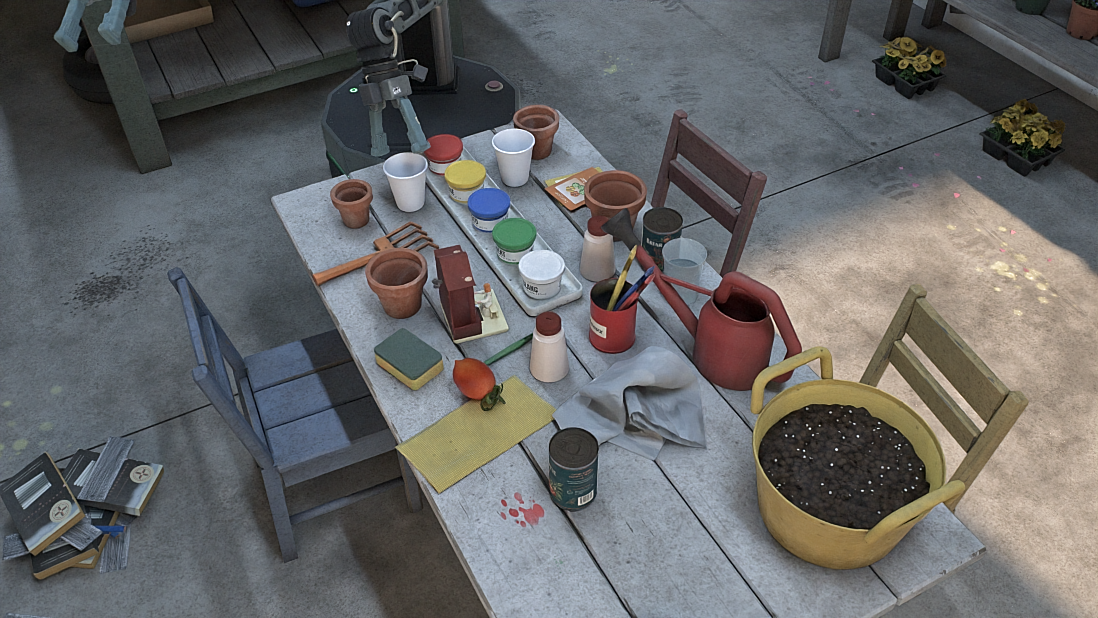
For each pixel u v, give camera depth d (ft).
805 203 8.598
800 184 8.800
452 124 8.032
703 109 9.685
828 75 10.109
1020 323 7.509
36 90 10.098
